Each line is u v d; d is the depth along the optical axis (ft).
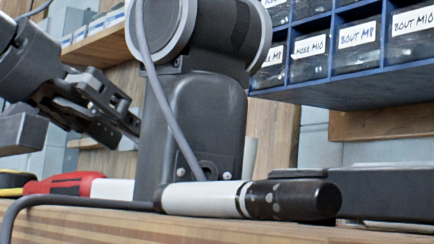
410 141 3.704
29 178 3.829
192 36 1.743
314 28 3.563
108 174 6.851
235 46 1.834
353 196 1.451
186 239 0.735
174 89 1.654
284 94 3.632
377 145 3.905
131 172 6.410
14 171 3.794
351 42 3.148
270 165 4.606
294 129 4.500
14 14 11.316
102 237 0.919
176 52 1.734
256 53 1.886
